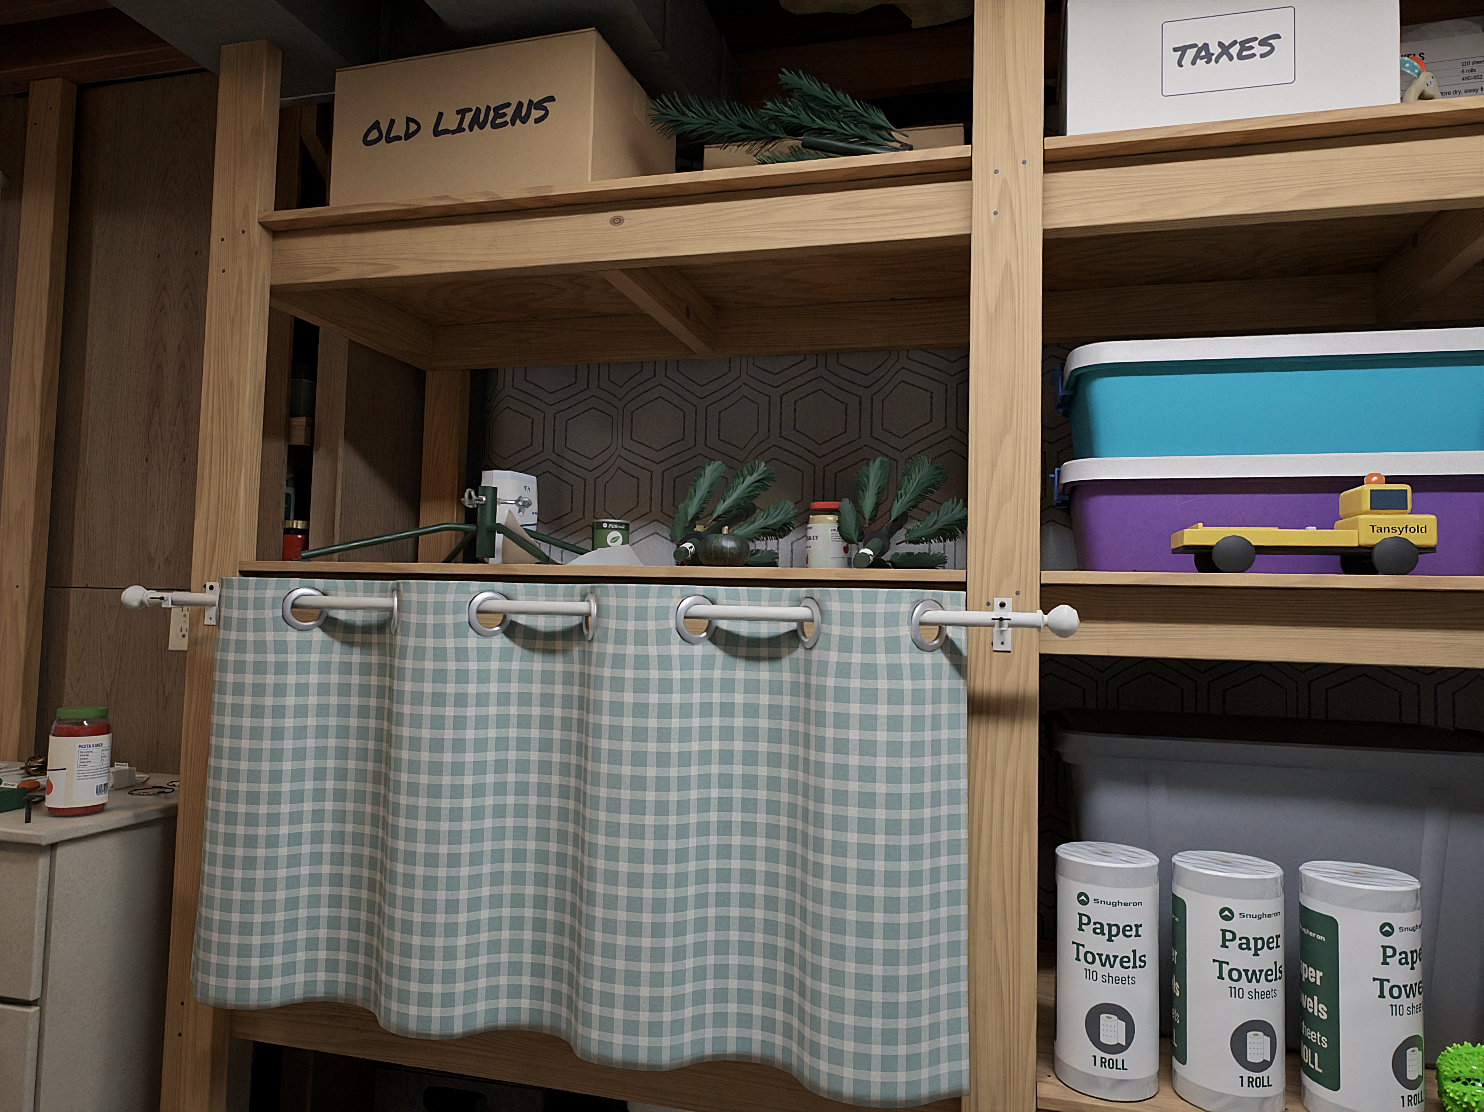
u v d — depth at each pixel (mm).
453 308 2018
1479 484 1294
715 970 1265
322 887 1424
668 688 1253
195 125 2128
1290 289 1712
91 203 2189
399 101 1559
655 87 1715
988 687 1247
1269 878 1173
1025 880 1222
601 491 2206
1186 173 1261
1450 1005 1288
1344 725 1628
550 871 1340
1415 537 1177
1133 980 1198
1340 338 1330
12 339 2224
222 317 1588
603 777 1264
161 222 2136
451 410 2166
